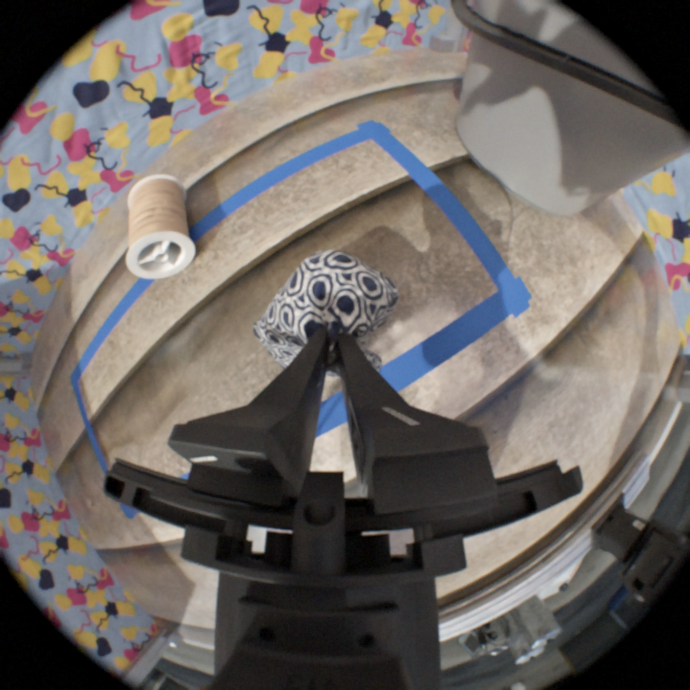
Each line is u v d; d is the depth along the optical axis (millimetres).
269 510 54
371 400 70
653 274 163
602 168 85
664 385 152
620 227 175
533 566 153
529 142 118
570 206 156
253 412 59
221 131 236
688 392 116
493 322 192
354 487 195
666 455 732
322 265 110
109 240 246
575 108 58
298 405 68
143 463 217
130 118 149
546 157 118
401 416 56
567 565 132
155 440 216
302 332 114
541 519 171
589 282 181
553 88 58
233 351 211
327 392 201
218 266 218
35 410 268
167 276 216
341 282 104
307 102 226
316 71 232
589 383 176
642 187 125
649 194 119
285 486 55
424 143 207
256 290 212
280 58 192
